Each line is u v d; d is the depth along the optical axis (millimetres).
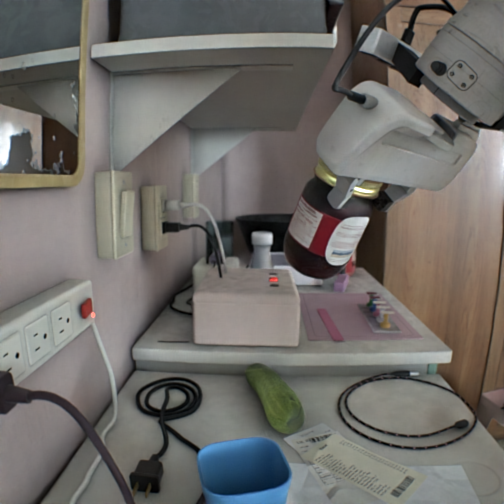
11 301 323
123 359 604
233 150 1875
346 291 973
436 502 327
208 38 447
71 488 350
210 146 1132
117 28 538
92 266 498
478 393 1389
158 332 698
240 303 625
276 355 612
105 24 495
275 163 1872
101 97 505
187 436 456
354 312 802
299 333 696
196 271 929
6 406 220
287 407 447
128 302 633
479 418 1071
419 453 407
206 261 945
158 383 588
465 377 1382
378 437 446
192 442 444
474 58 269
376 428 459
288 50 455
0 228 308
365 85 300
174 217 949
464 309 1342
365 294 935
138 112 543
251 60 497
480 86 277
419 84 358
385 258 1325
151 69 522
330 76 1792
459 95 287
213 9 468
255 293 630
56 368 398
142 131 546
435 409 497
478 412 1080
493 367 1361
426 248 1318
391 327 695
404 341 645
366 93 296
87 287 417
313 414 505
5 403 219
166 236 757
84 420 221
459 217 1294
